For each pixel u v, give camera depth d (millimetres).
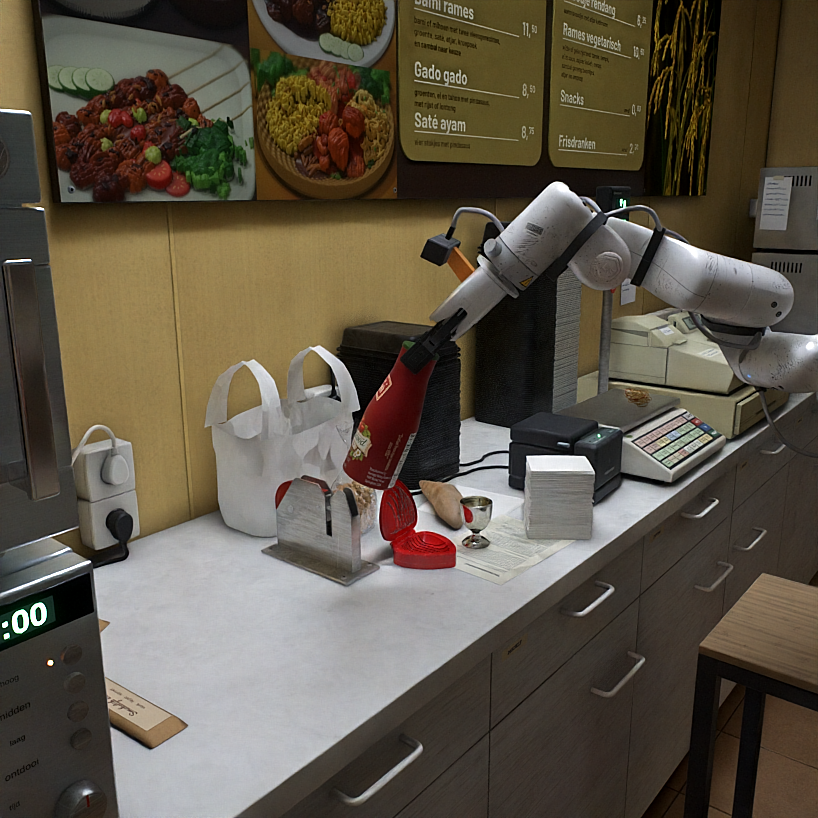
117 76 1265
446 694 1123
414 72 1794
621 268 1043
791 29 3720
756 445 2068
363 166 1721
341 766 921
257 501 1426
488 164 2076
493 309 2083
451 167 1958
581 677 1480
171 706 972
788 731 2328
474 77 1966
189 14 1346
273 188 1540
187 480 1513
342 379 1542
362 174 1722
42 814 660
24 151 580
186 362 1473
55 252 1254
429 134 1866
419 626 1149
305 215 1645
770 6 3621
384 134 1756
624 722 1691
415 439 1656
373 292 1841
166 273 1413
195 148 1393
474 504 1424
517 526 1491
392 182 1800
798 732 2323
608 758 1650
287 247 1620
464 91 1944
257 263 1567
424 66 1817
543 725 1384
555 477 1407
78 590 654
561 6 2222
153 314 1405
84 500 1333
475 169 2035
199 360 1495
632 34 2571
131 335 1378
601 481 1596
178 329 1447
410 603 1214
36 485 579
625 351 2130
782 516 2512
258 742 907
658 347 2101
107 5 1235
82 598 658
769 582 1553
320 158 1622
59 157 1213
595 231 1030
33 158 586
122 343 1367
